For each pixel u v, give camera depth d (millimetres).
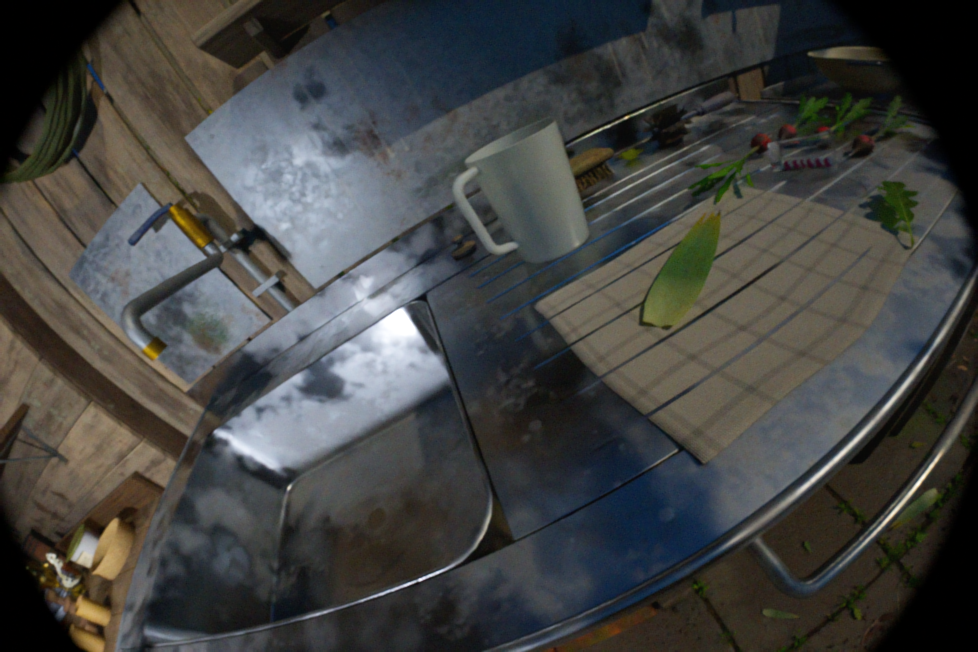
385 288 591
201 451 486
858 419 122
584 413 218
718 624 572
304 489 588
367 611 176
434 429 550
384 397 567
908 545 408
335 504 523
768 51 511
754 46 501
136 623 237
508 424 242
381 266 583
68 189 351
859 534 127
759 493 131
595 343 257
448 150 529
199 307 550
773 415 152
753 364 179
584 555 152
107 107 315
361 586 387
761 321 196
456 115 499
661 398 196
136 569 316
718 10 446
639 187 428
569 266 360
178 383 627
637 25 457
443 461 490
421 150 518
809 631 439
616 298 284
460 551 372
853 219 203
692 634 582
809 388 149
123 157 373
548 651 673
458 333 366
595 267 335
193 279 372
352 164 501
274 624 189
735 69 532
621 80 517
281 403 524
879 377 127
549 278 361
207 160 425
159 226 451
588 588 139
